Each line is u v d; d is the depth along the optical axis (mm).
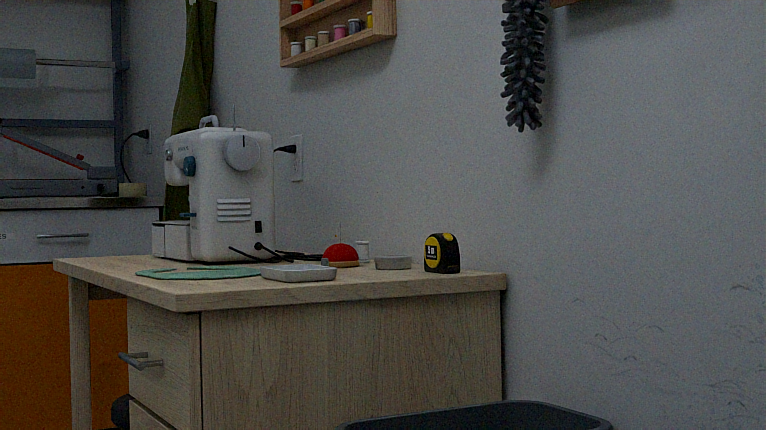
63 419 3427
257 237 2039
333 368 1531
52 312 3409
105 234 3488
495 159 1692
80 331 2344
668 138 1323
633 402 1397
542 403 1531
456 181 1807
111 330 3498
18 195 3697
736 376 1228
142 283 1596
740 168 1215
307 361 1512
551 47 1545
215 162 1999
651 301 1360
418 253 1940
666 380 1338
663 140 1332
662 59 1330
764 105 1180
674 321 1322
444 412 1498
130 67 4049
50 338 3406
